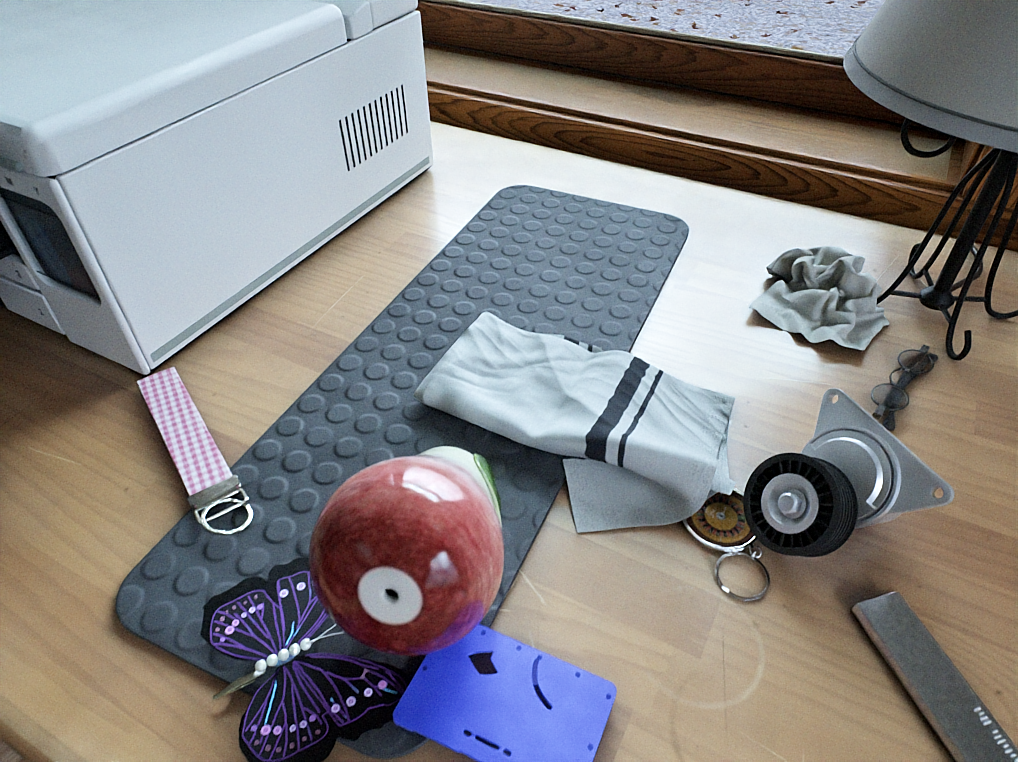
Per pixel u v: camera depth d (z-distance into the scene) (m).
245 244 0.587
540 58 0.982
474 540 0.328
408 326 0.584
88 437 0.500
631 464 0.442
